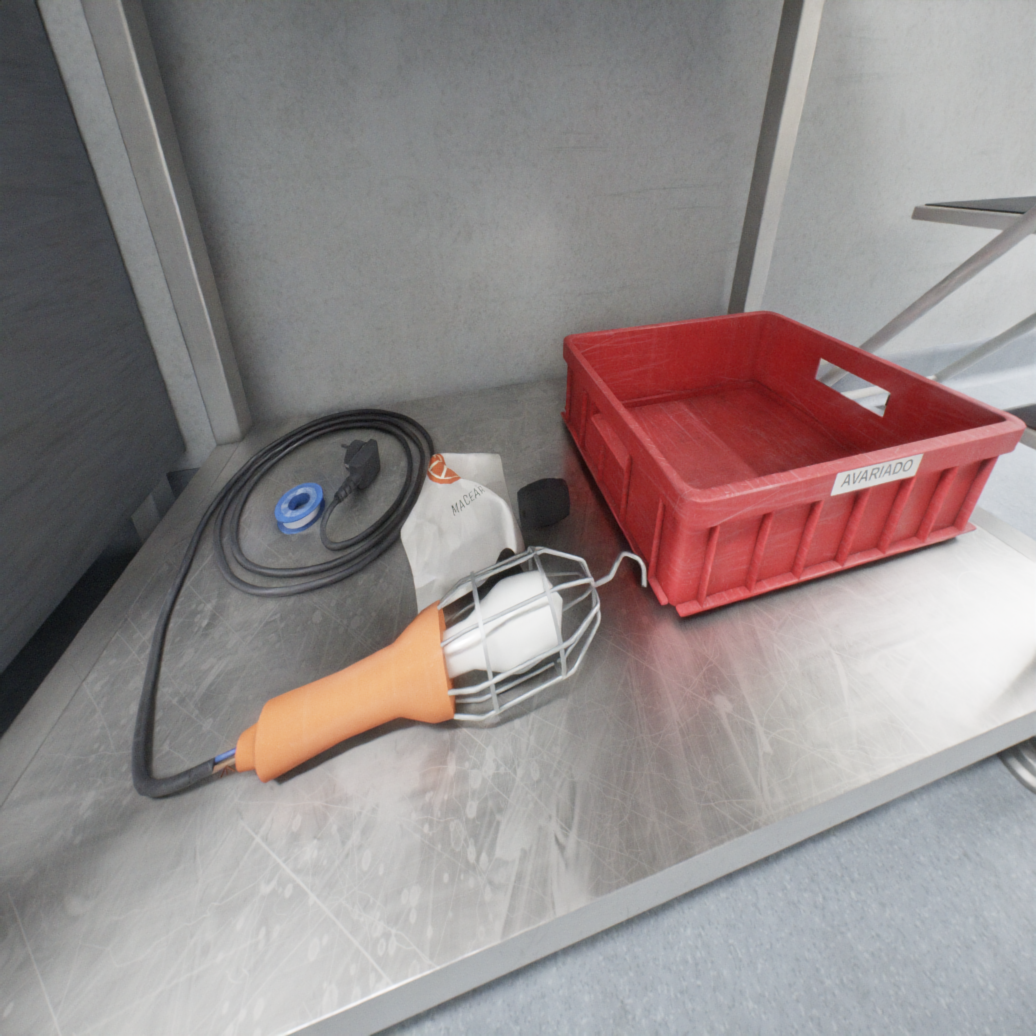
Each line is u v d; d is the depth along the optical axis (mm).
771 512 309
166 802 246
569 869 219
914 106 740
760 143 639
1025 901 328
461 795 245
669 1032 284
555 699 288
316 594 363
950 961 305
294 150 542
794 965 306
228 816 240
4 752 271
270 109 521
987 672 295
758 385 641
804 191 746
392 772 256
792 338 579
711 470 484
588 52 585
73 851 230
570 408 559
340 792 248
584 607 345
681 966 307
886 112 731
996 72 757
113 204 516
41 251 424
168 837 233
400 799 245
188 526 436
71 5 449
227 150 525
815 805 238
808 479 304
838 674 296
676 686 292
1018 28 737
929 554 381
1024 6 725
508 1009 293
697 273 751
